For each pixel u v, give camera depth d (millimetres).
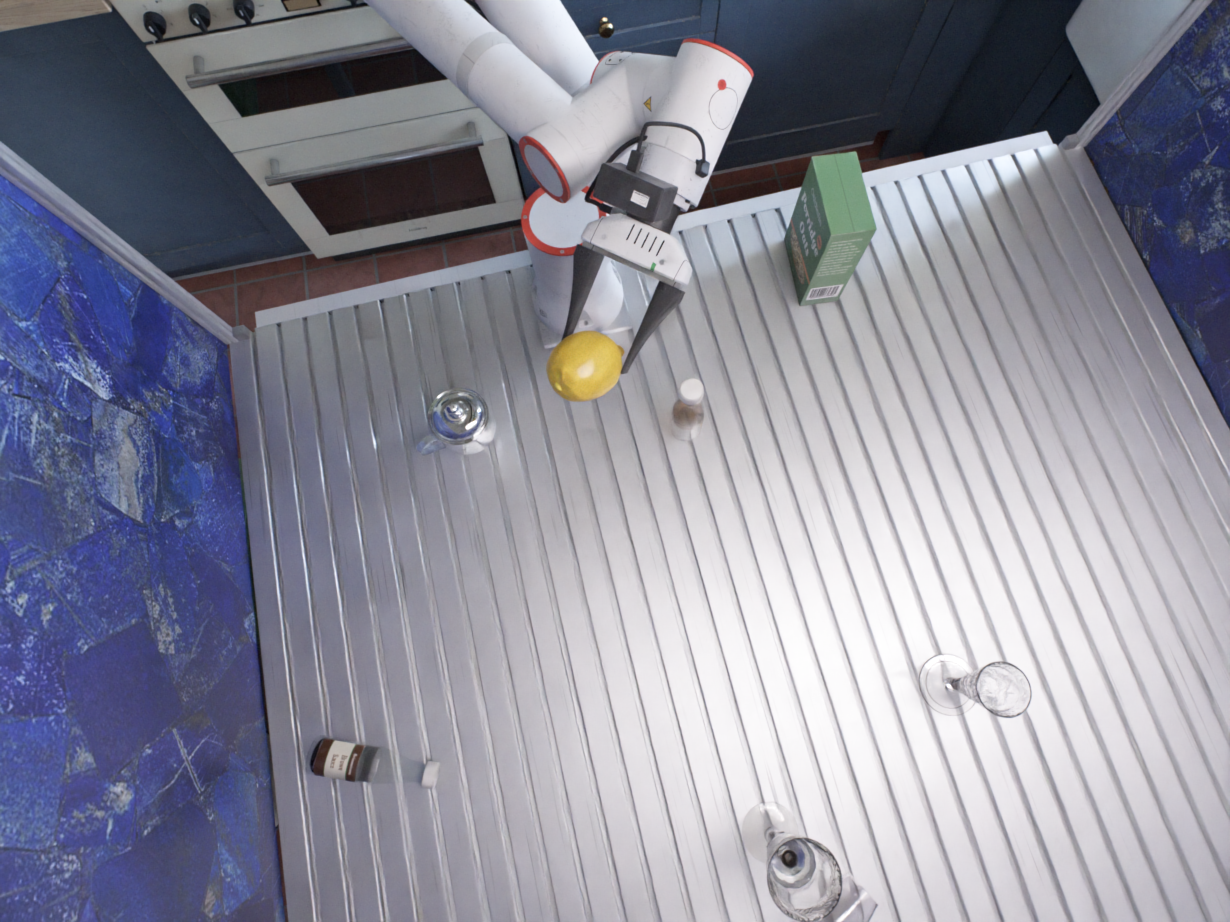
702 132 685
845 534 1036
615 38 1494
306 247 2017
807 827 929
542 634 1002
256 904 858
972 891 906
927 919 899
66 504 713
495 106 755
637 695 989
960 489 1052
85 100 1374
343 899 913
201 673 862
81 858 628
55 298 770
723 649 993
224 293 2016
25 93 1334
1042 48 1549
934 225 1178
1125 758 947
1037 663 988
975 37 1716
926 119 1973
